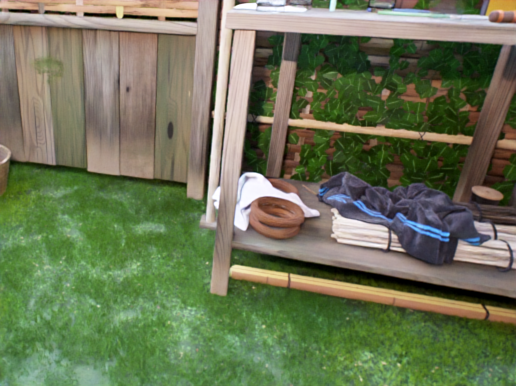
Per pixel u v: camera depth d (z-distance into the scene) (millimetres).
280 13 827
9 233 1325
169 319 1007
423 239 937
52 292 1076
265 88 1526
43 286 1101
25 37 1586
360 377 866
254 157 1630
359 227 1003
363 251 1010
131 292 1077
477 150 1271
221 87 1230
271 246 1017
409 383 864
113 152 1665
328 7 1384
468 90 1368
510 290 896
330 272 1181
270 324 1001
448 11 1326
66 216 1433
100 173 1760
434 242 926
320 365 898
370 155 1519
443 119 1412
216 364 891
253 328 990
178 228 1390
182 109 1527
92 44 1527
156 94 1543
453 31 740
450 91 1382
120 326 981
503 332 995
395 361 907
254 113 1568
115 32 1489
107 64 1540
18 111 1710
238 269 1152
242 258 1230
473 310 1037
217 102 1252
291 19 800
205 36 1362
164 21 1400
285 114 1380
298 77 1482
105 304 1047
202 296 1077
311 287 1107
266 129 1585
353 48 1406
